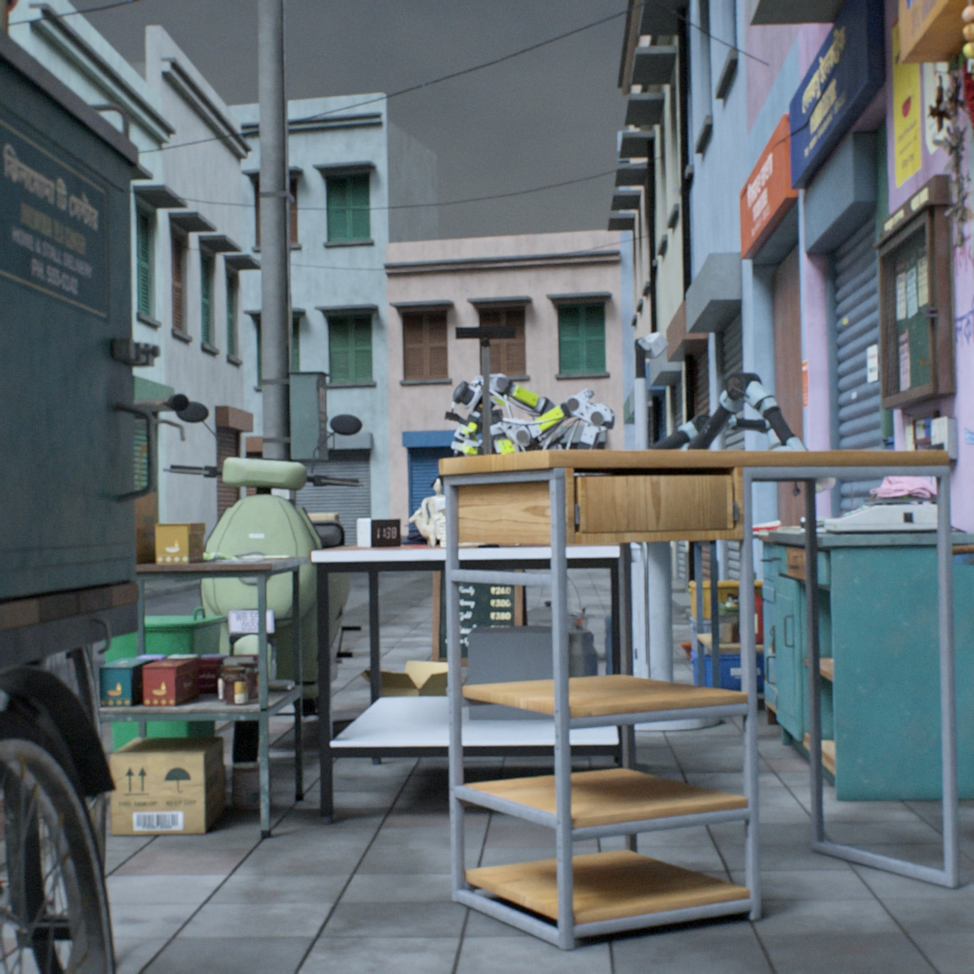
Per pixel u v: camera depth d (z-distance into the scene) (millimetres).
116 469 1940
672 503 3399
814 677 4154
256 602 5758
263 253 7951
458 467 3628
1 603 1560
